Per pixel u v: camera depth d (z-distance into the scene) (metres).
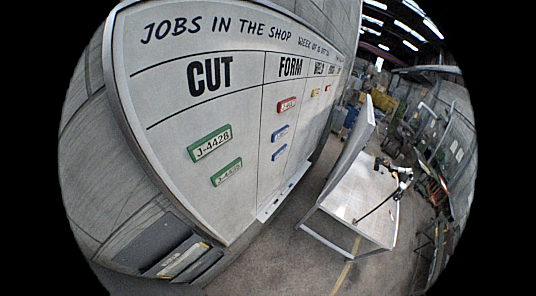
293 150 0.680
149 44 0.064
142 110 0.101
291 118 0.457
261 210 0.793
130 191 0.126
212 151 0.223
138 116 0.099
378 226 0.811
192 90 0.147
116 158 0.094
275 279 1.098
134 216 0.138
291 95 0.373
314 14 0.240
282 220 1.699
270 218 1.438
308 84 0.430
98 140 0.060
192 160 0.199
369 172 1.311
